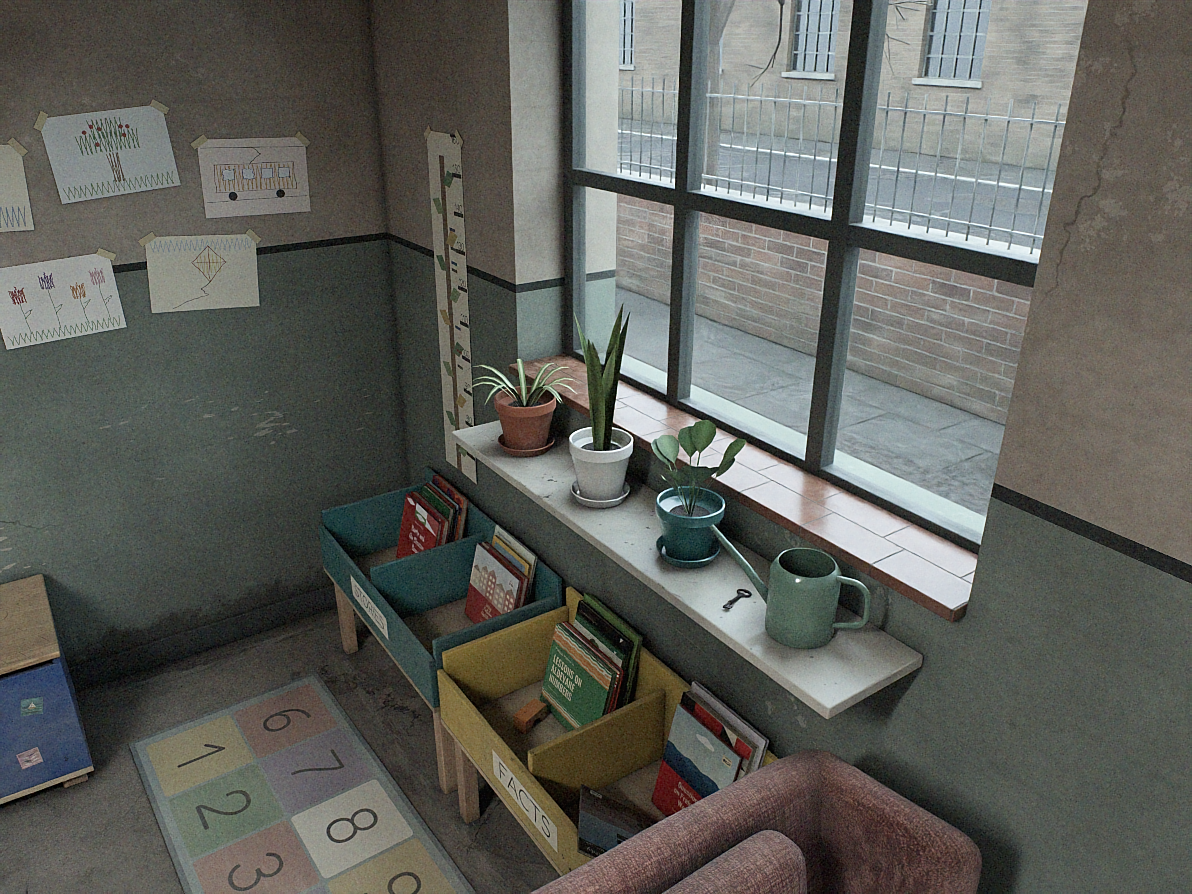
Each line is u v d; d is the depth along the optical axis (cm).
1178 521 102.7
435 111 234.3
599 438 180.5
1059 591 117.5
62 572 258.6
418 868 214.5
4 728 219.8
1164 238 97.0
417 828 225.6
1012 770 130.2
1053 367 111.2
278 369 275.1
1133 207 98.9
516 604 237.3
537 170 212.4
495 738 191.3
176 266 248.1
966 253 133.2
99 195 231.2
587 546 220.2
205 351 260.8
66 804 231.3
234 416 272.3
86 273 235.8
